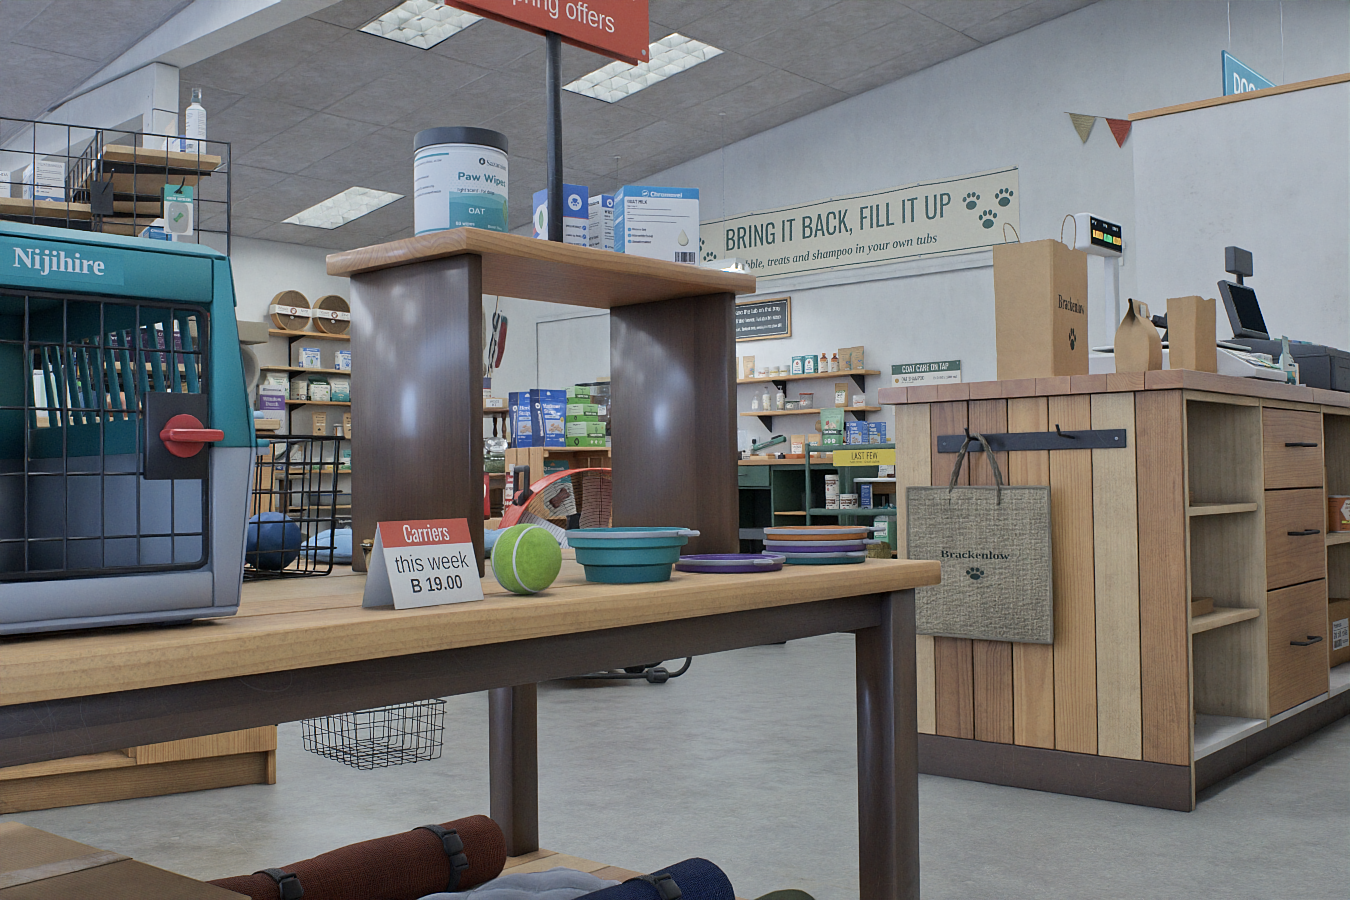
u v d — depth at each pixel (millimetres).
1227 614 3050
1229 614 3049
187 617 986
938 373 10494
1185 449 2808
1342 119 5135
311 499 13333
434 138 1515
